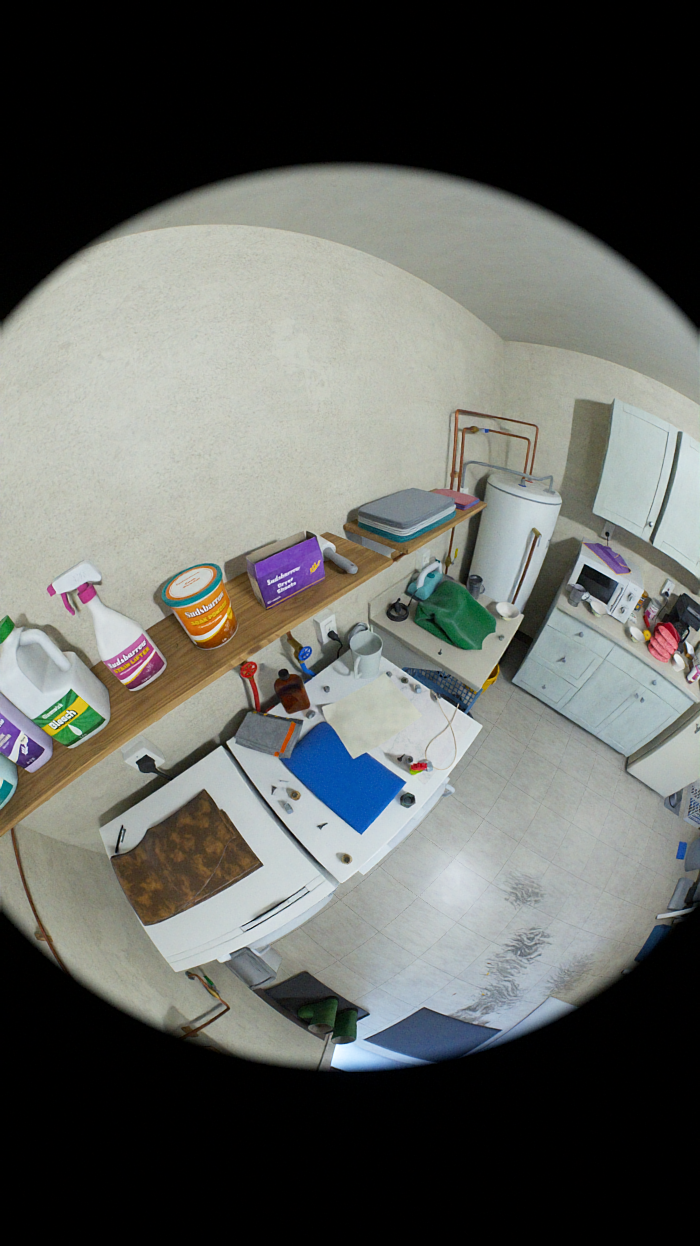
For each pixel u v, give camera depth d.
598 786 1.115
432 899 0.889
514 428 1.334
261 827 0.604
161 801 0.627
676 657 0.765
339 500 0.819
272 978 0.401
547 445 1.233
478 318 0.720
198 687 0.441
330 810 0.645
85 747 0.318
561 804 1.128
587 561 1.109
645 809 0.793
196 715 0.795
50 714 0.256
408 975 0.504
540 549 1.320
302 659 0.837
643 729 0.969
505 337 0.885
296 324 0.403
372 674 0.995
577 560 1.170
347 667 1.027
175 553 0.540
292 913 0.411
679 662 0.744
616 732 1.168
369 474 0.850
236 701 0.908
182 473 0.463
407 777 0.703
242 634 0.525
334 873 0.505
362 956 0.643
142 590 0.515
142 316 0.185
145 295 0.148
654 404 0.471
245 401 0.465
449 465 1.169
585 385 0.778
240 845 0.548
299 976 0.518
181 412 0.386
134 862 0.423
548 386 0.969
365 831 0.594
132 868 0.398
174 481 0.459
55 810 0.405
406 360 0.668
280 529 0.723
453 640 1.077
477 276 0.335
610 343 0.355
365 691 0.941
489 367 0.992
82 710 0.307
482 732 1.641
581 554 1.123
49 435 0.205
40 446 0.200
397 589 1.314
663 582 0.956
